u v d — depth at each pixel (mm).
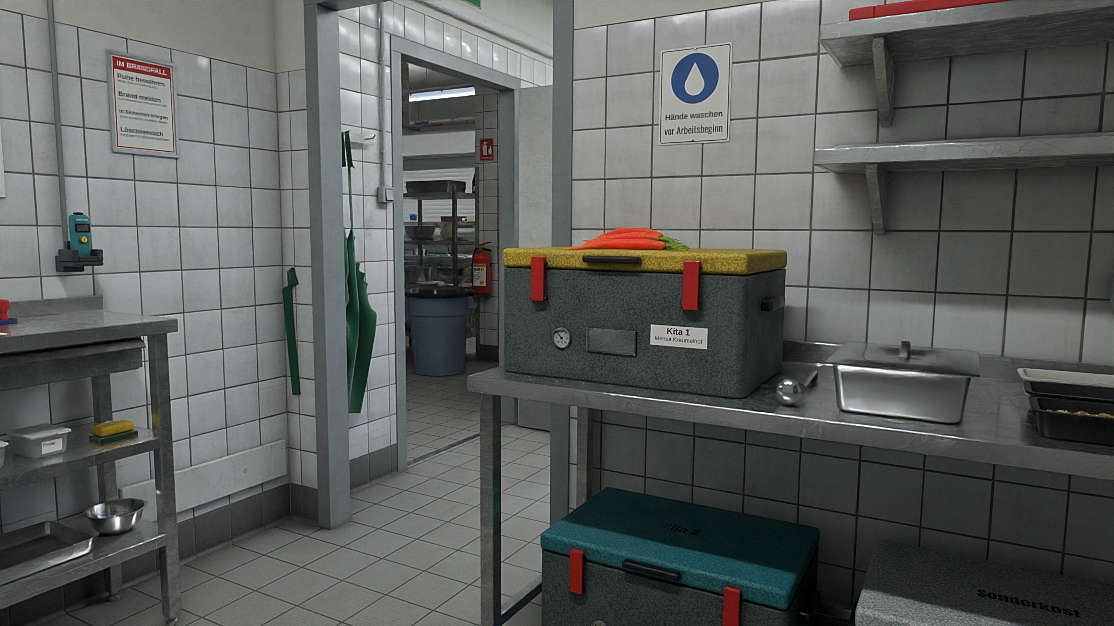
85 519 2306
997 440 1257
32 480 1870
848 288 1925
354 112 3276
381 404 3546
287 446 3059
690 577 1647
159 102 2485
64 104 2230
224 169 2723
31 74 2147
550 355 1768
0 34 2073
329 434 2936
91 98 2297
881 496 1931
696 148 2090
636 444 2270
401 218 3580
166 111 2509
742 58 2003
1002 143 1465
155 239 2506
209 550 2760
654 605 1698
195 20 2585
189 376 2648
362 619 2291
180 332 2608
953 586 1570
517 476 3637
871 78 1851
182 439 2641
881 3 1824
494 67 4205
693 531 1850
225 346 2772
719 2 2019
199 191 2638
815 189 1941
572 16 2235
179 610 2252
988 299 1770
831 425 1380
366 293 3291
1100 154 1393
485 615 1865
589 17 2214
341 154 2902
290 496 3094
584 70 2239
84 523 2274
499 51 4240
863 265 1901
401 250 3594
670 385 1623
